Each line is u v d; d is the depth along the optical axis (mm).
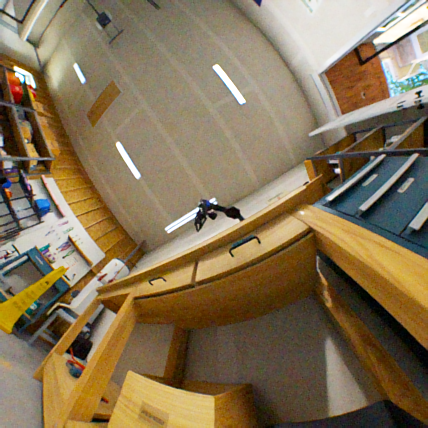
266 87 1586
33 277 660
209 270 374
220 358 376
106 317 1147
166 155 2264
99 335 815
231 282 331
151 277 549
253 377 240
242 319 465
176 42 1191
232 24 945
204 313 437
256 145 2109
